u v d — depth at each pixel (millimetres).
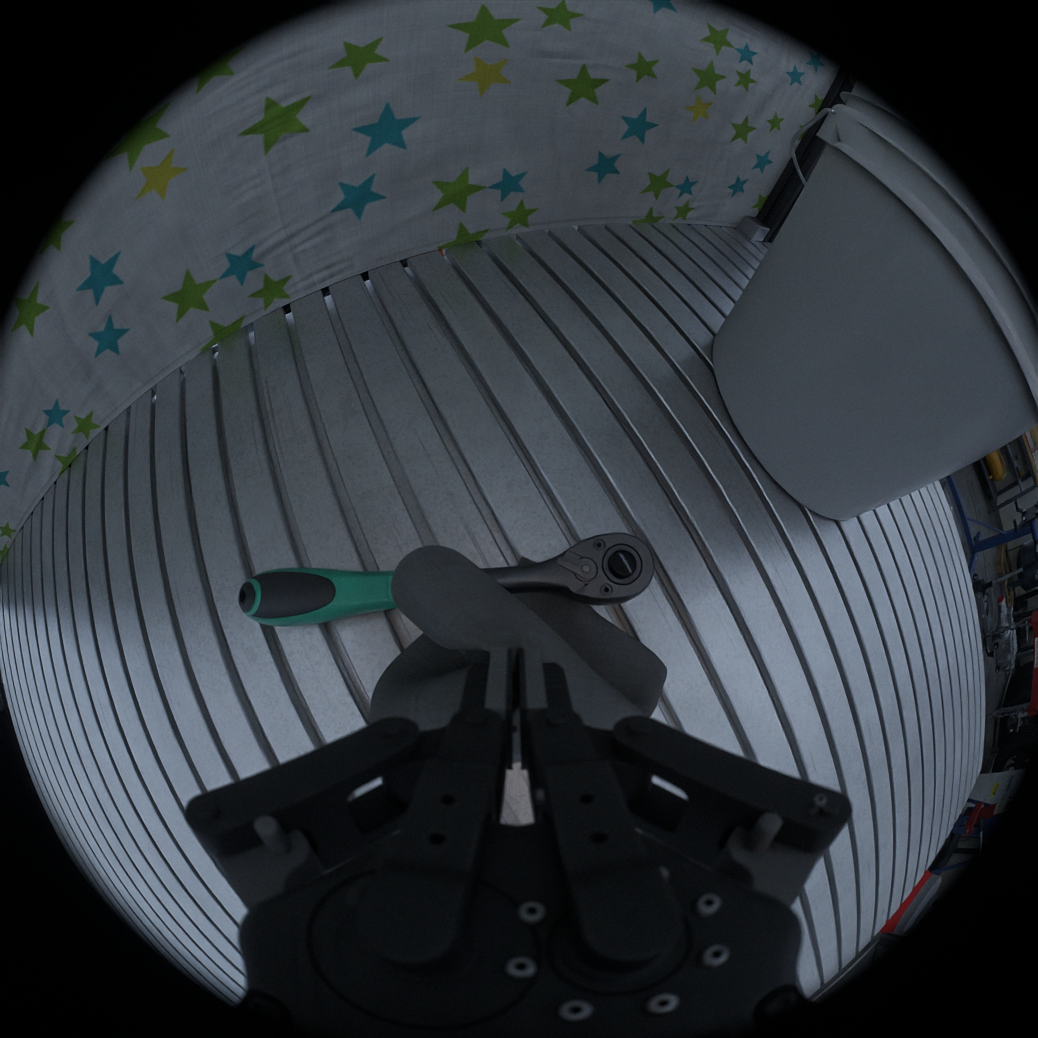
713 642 267
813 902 188
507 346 319
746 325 276
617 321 347
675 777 65
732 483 309
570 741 77
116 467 239
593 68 168
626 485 294
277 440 270
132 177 69
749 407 298
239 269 238
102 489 233
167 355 255
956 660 305
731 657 265
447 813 51
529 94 194
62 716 146
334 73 105
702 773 63
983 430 115
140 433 253
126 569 217
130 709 183
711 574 284
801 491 298
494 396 306
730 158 318
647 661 230
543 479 292
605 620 245
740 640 270
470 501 275
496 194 312
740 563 288
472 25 97
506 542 282
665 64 158
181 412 270
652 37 118
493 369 310
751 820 50
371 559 266
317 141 166
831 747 257
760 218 457
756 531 299
